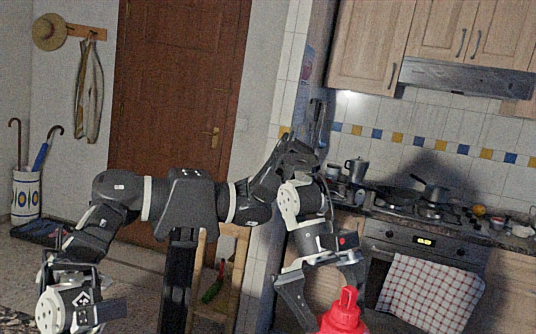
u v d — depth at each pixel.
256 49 2.818
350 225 2.236
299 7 1.774
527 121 2.447
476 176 2.569
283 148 0.793
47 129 3.407
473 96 2.501
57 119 3.364
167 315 1.005
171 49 2.990
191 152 3.084
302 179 0.652
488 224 2.313
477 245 2.051
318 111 2.348
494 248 2.057
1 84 3.129
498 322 2.110
